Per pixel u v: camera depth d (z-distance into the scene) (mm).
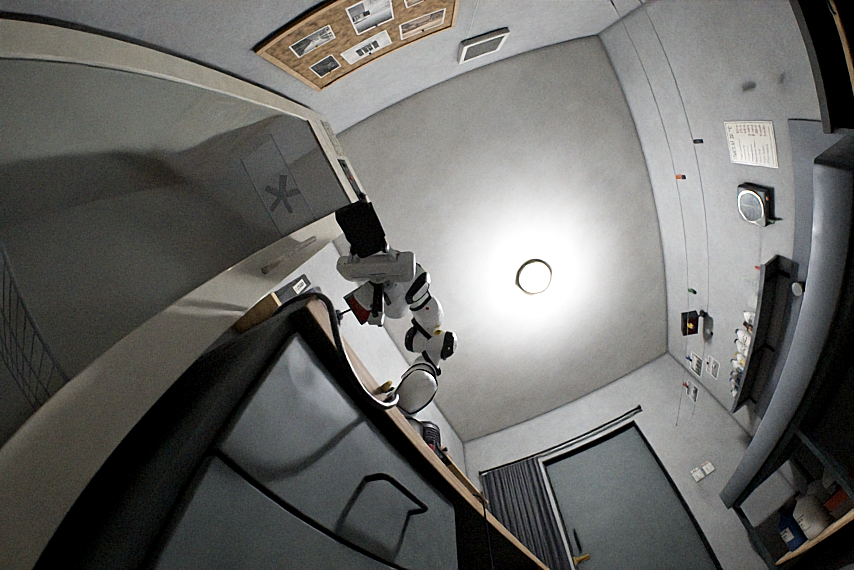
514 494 2090
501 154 1866
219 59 471
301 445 261
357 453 341
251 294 389
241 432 201
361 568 222
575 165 1880
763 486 908
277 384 273
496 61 1608
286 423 258
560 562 1383
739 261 1231
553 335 2423
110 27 167
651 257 2146
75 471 82
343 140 1819
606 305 2319
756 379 1222
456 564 390
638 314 2363
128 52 201
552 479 2169
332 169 1005
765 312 1019
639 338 2470
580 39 1499
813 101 355
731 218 1192
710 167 1205
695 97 1041
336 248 2116
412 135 1818
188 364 242
